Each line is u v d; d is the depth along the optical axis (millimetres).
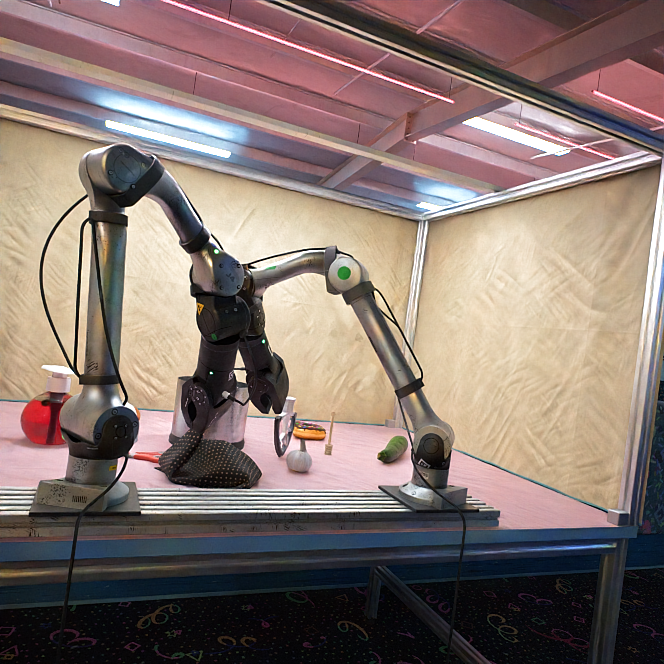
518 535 988
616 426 1205
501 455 1519
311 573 2156
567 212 1414
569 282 1380
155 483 965
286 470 1176
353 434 1730
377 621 1980
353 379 1948
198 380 953
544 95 980
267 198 1788
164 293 1669
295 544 813
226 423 1254
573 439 1294
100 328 731
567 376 1345
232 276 868
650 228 1187
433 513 925
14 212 1503
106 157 697
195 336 1715
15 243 1506
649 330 1119
